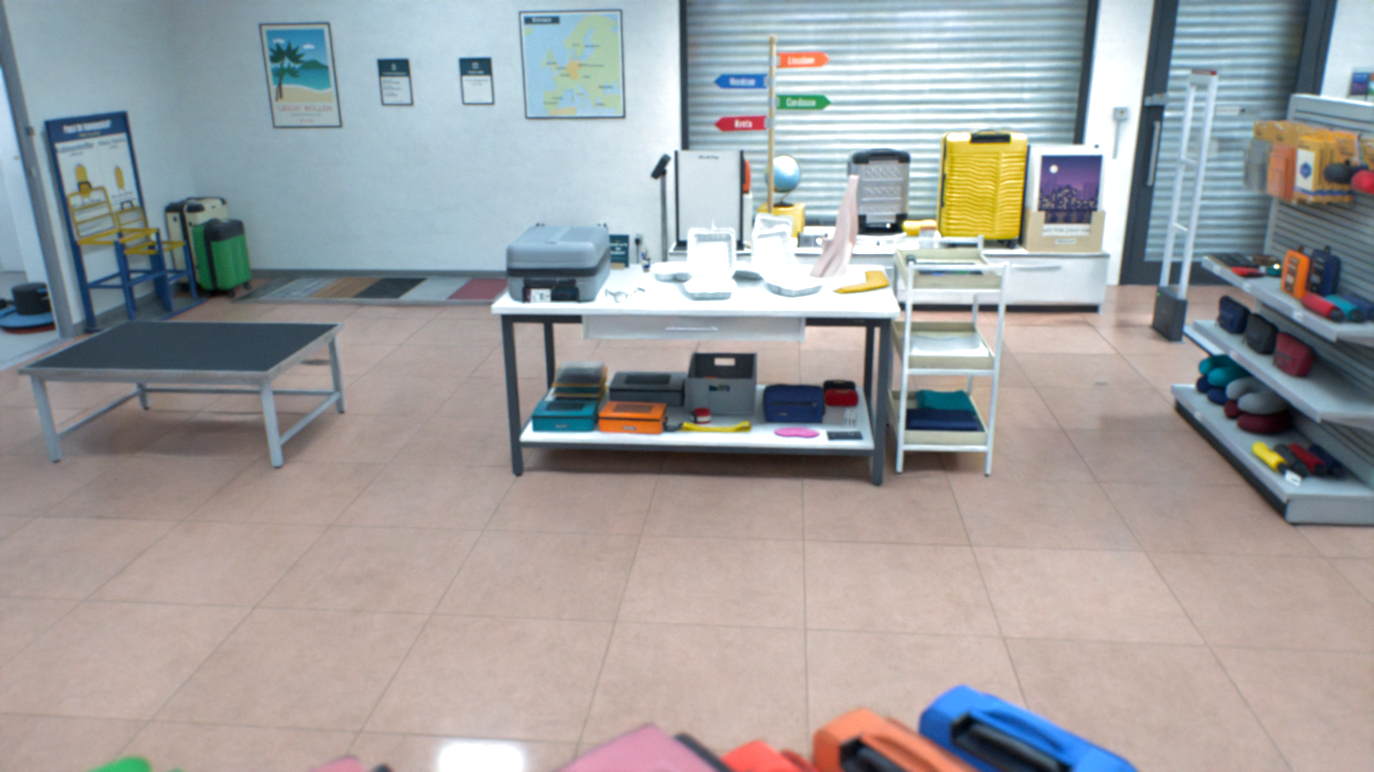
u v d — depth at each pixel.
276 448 4.492
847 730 1.951
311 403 5.326
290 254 8.007
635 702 2.911
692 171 6.779
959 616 3.307
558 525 3.963
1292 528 3.843
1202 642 3.148
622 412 4.370
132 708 2.924
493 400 5.324
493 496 4.221
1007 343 6.128
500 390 5.471
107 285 6.549
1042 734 1.930
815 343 6.192
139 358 4.570
